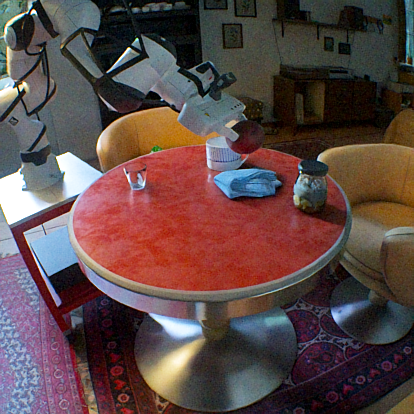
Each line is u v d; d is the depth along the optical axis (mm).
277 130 3384
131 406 957
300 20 2695
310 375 1017
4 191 1070
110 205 821
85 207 821
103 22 2098
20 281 1538
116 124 1571
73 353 1155
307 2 2825
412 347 1018
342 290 1339
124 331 1266
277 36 2954
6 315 1318
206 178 919
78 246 674
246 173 852
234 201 800
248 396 958
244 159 963
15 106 882
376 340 1082
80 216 783
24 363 1084
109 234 709
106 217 772
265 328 1172
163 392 998
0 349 1134
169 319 1245
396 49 3499
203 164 1005
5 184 1126
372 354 1042
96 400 973
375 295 1169
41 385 1001
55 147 2963
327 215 720
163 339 1159
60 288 1165
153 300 559
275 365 1048
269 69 3127
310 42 3097
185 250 647
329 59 3279
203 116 594
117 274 594
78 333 1249
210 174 940
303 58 3176
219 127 628
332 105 3119
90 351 1172
